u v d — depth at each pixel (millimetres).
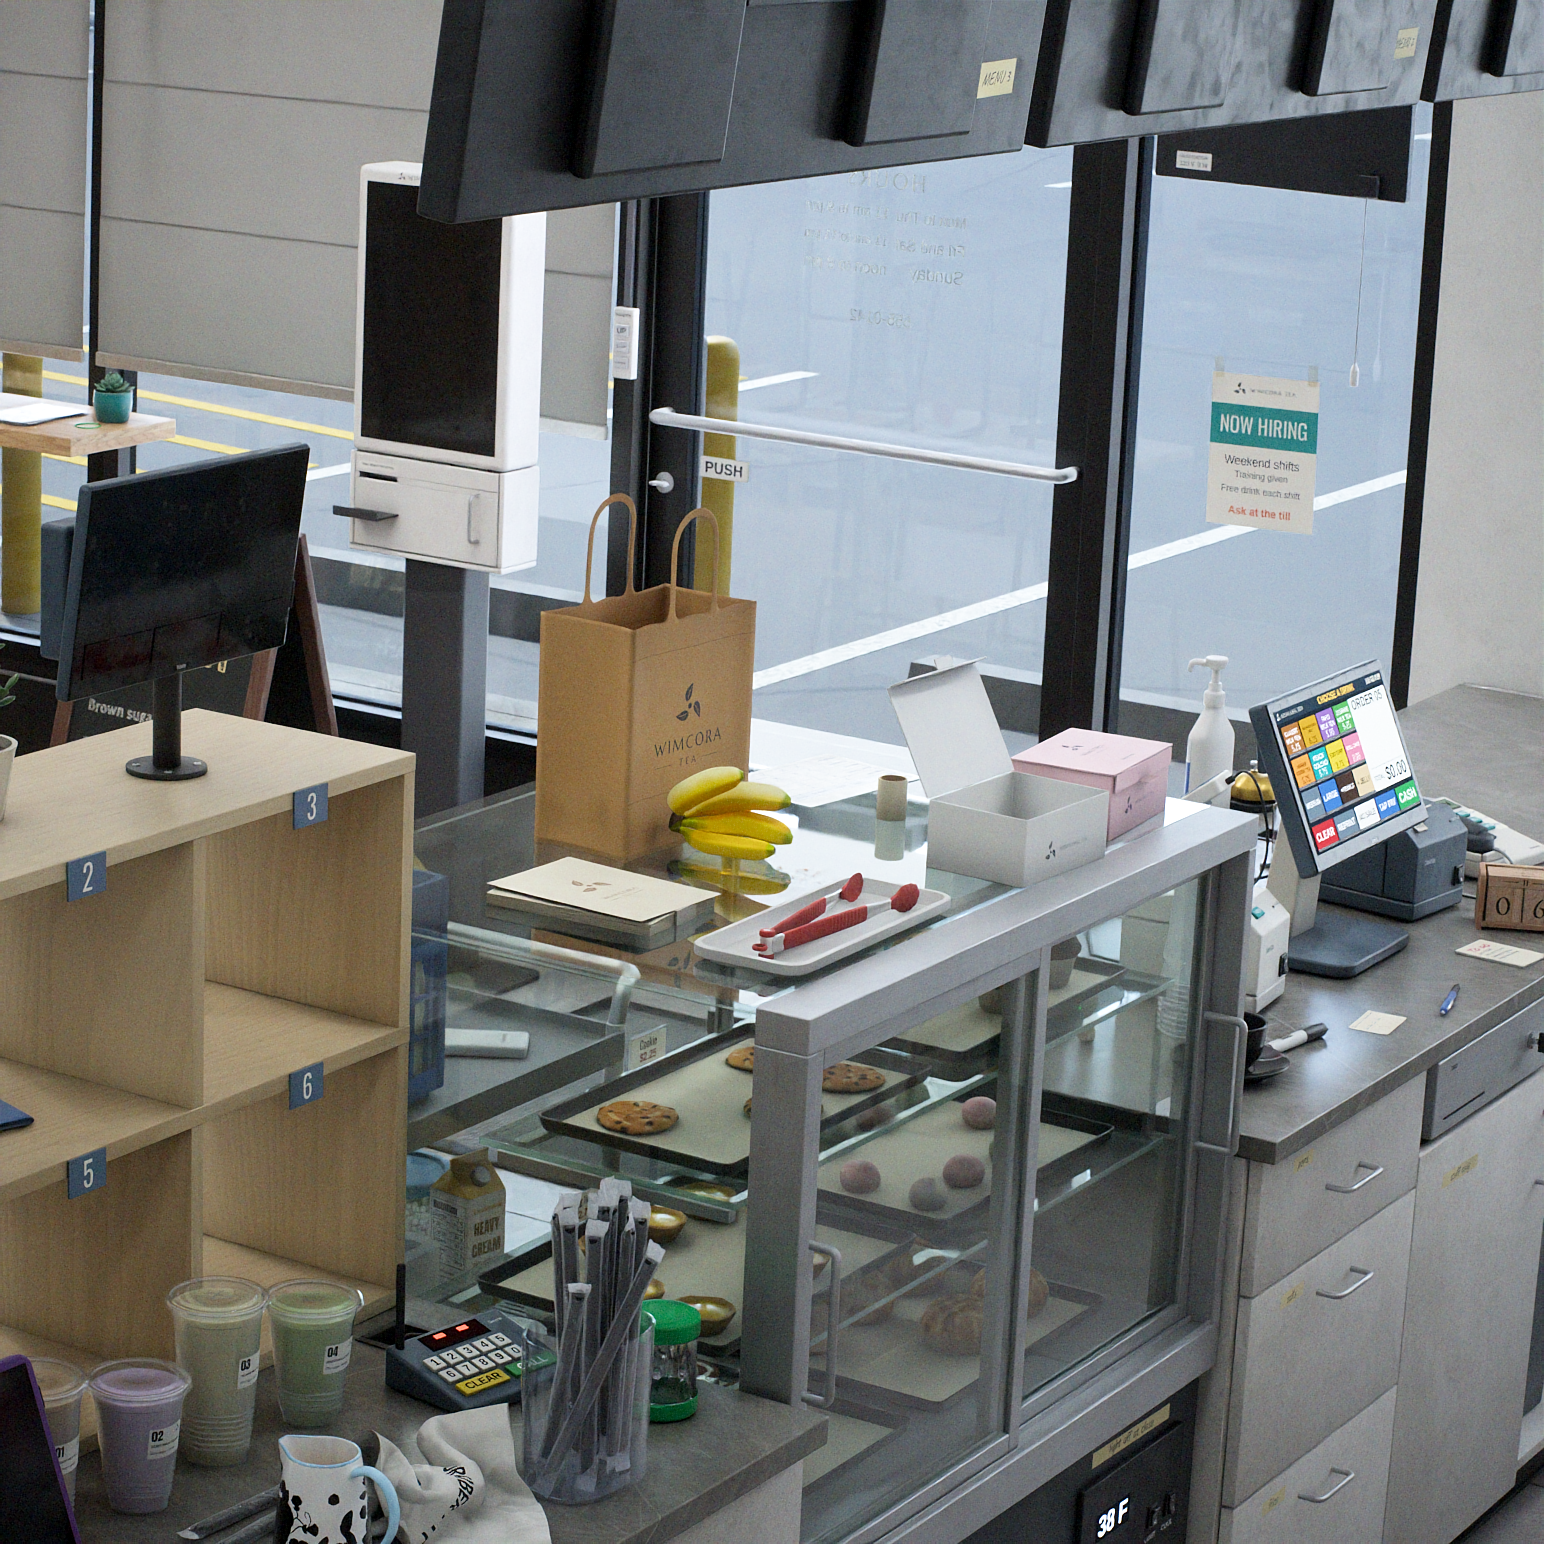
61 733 8472
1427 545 7288
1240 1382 4942
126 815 3811
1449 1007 5366
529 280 7980
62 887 3908
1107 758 4667
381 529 8203
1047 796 4582
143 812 3824
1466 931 5748
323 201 8459
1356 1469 5315
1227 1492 4980
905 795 4661
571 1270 3762
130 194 8731
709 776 4440
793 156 3734
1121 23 4214
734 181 3660
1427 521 7279
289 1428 3901
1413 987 5475
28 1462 3456
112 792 3889
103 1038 3916
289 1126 4245
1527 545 7186
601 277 8125
